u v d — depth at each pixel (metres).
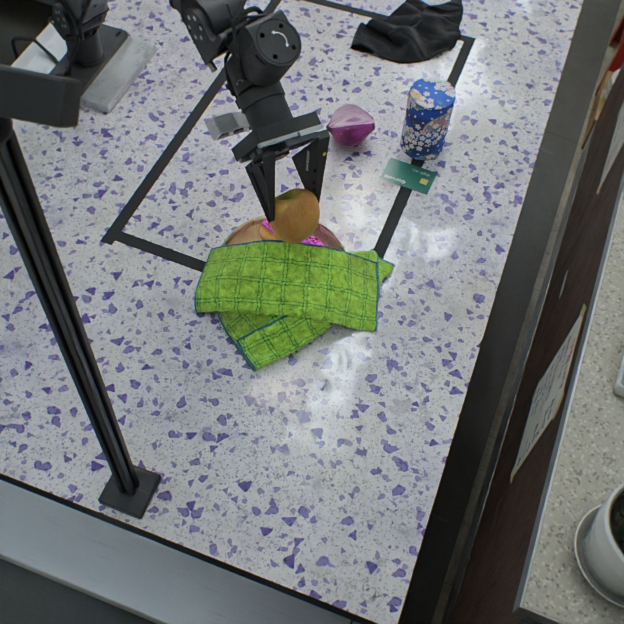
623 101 1.882
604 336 1.093
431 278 1.227
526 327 2.208
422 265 1.240
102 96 1.393
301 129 0.998
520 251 2.358
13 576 1.774
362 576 0.970
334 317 1.137
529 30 1.580
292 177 1.331
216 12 0.964
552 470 0.982
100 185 1.302
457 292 1.214
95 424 0.839
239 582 1.563
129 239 1.243
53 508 1.628
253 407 1.091
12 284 1.186
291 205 1.021
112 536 1.602
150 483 1.011
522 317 2.226
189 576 1.565
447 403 1.107
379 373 1.129
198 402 1.091
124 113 1.398
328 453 1.058
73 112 0.473
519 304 2.251
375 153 1.371
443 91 1.292
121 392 1.094
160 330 1.153
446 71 1.500
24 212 0.552
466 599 1.488
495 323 2.211
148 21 1.542
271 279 1.137
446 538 1.866
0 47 2.761
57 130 1.368
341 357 1.141
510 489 1.434
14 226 0.570
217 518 1.002
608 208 1.486
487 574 1.342
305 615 1.534
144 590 1.546
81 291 1.184
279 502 1.017
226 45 0.963
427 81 1.304
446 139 1.398
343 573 0.971
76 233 1.245
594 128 2.434
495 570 1.274
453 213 1.303
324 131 1.015
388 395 1.110
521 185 1.345
